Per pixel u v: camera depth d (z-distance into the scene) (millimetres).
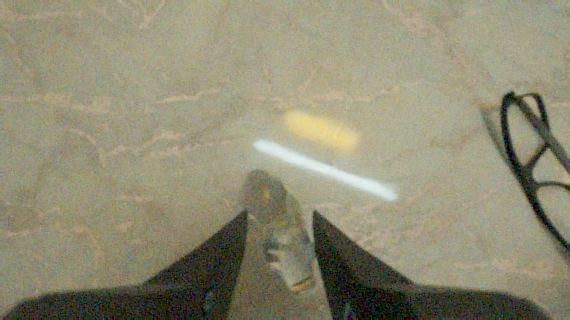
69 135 181
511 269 185
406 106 198
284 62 198
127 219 176
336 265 86
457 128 198
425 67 203
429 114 198
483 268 184
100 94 187
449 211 188
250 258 177
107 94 187
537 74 208
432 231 186
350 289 75
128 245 174
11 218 172
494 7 214
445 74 203
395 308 51
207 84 192
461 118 199
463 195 191
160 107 188
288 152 188
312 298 175
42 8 193
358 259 79
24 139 179
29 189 175
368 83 199
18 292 166
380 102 197
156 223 176
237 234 101
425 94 200
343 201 185
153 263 173
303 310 174
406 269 181
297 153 188
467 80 204
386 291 55
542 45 212
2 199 173
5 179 175
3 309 164
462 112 200
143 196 178
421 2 211
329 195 185
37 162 178
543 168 197
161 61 192
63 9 194
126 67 190
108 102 186
